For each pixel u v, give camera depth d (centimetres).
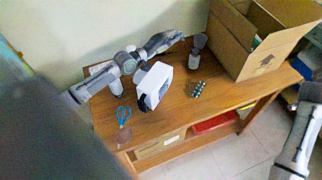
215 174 138.4
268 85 88.9
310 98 50.2
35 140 11.5
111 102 85.3
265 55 79.4
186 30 108.2
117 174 10.6
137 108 83.2
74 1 73.4
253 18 99.6
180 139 133.0
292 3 80.9
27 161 10.8
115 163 11.4
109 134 76.5
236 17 72.8
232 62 86.8
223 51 91.4
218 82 90.5
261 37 98.2
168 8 92.2
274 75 92.2
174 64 97.8
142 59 73.5
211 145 150.8
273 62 86.9
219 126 137.6
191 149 133.7
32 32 76.3
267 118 163.3
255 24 99.5
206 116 80.3
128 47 90.5
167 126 78.0
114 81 78.3
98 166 10.7
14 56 70.0
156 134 76.1
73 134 11.8
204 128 142.0
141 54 72.5
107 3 78.9
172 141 128.4
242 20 69.8
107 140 75.1
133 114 81.6
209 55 101.0
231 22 77.9
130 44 100.4
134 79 81.6
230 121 136.2
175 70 95.5
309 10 75.7
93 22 83.0
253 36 67.3
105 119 80.5
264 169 139.6
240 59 80.6
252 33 67.2
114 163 11.3
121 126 78.1
